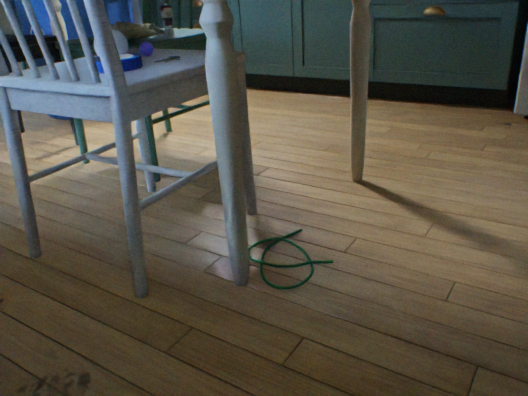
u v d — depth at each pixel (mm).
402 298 1000
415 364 833
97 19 836
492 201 1381
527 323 911
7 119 1109
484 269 1082
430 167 1639
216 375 836
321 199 1457
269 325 947
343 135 2008
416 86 2419
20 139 1139
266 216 1374
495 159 1671
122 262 1191
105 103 935
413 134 1969
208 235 1292
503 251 1141
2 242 1321
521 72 1931
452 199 1407
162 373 847
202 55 1198
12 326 989
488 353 847
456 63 2214
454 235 1221
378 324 932
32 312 1028
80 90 941
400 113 2261
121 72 892
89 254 1236
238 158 947
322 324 941
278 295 1033
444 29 2188
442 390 782
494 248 1155
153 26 1761
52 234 1347
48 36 1904
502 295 991
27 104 1068
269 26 2667
